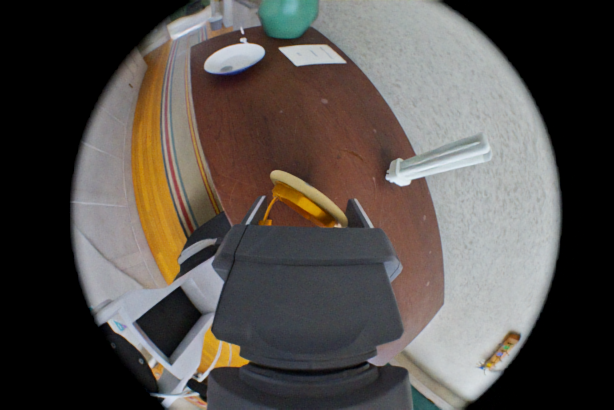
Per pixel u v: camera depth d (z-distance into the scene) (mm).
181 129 721
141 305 74
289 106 175
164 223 701
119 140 346
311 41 187
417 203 236
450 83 105
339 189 192
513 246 93
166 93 607
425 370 517
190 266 230
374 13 83
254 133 163
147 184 640
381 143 215
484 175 134
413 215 232
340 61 202
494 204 129
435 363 386
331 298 53
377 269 65
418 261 238
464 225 209
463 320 228
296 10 86
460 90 98
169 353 76
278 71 169
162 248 686
